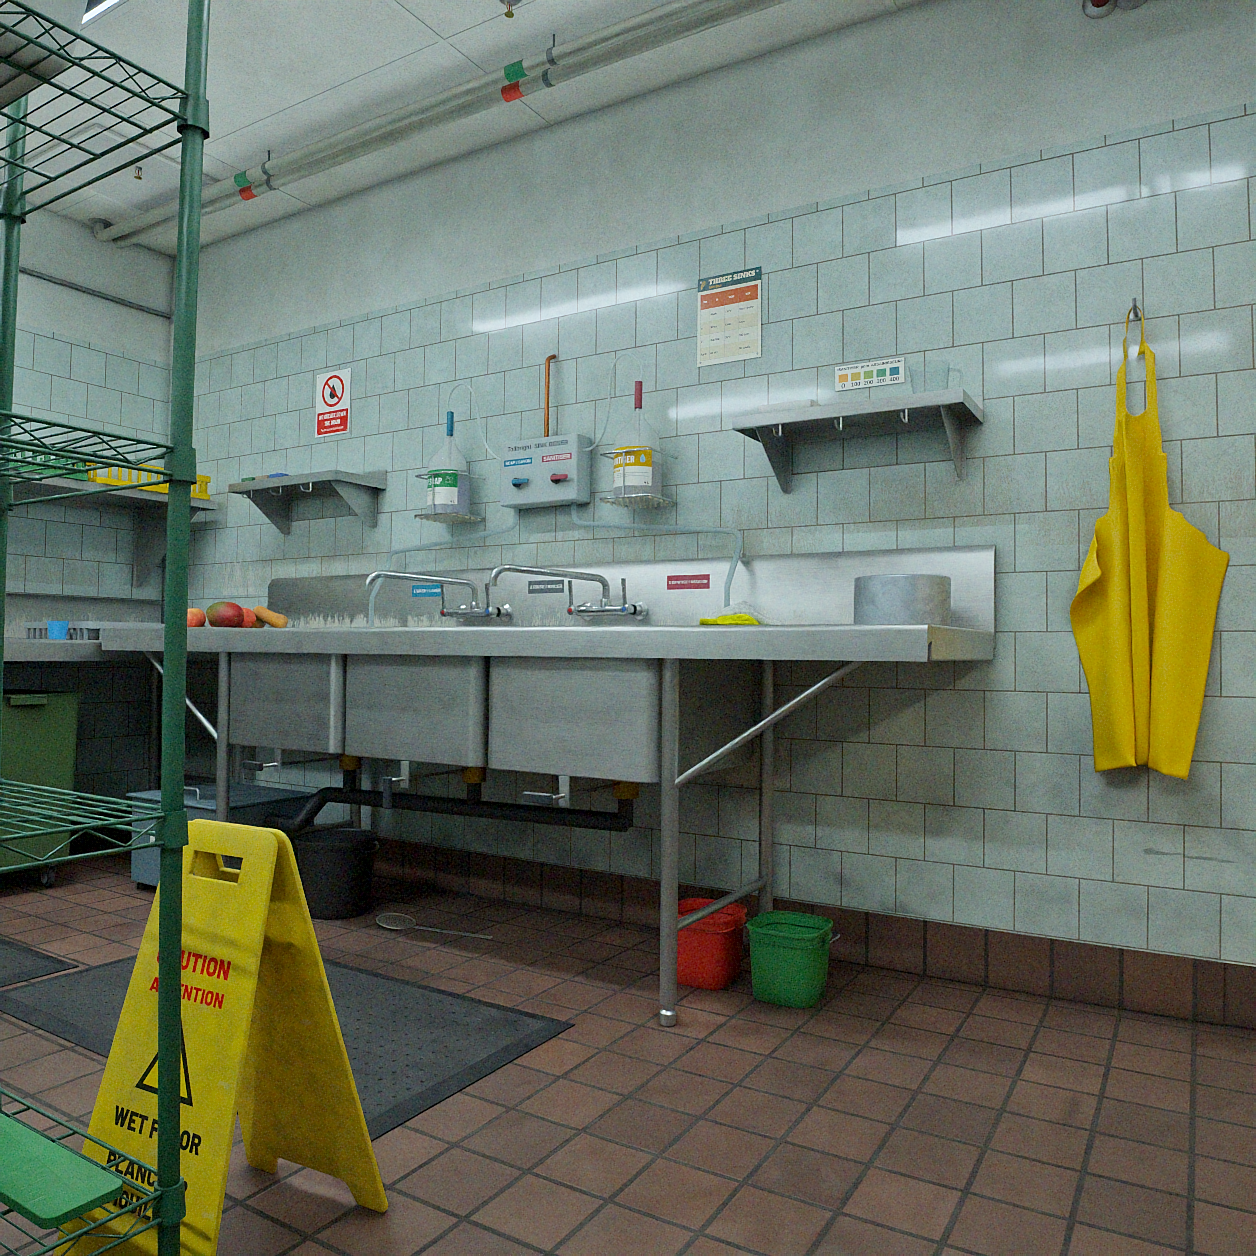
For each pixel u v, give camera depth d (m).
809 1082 1.901
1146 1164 1.581
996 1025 2.197
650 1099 1.823
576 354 3.202
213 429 4.217
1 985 2.351
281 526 3.893
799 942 2.295
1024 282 2.468
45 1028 2.092
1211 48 2.254
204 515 4.229
